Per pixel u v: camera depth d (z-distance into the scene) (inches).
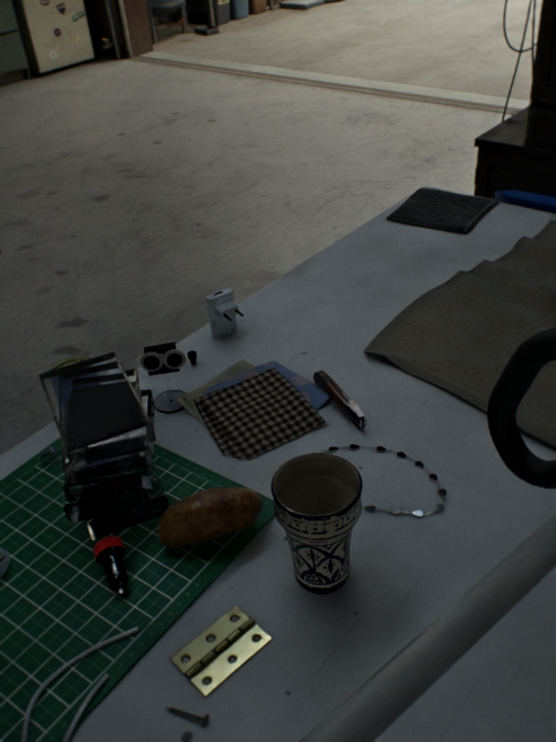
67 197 143.64
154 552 29.12
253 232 124.41
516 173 82.17
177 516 28.14
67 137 175.28
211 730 23.17
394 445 33.40
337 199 133.32
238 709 23.68
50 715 23.84
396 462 32.49
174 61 231.83
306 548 25.36
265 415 35.11
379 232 51.53
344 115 173.80
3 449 82.48
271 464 32.96
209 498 28.22
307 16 276.89
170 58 235.88
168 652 25.55
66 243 126.20
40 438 35.62
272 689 24.15
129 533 30.03
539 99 76.70
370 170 143.80
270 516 30.24
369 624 25.89
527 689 23.53
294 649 25.30
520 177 82.09
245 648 25.37
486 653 24.66
